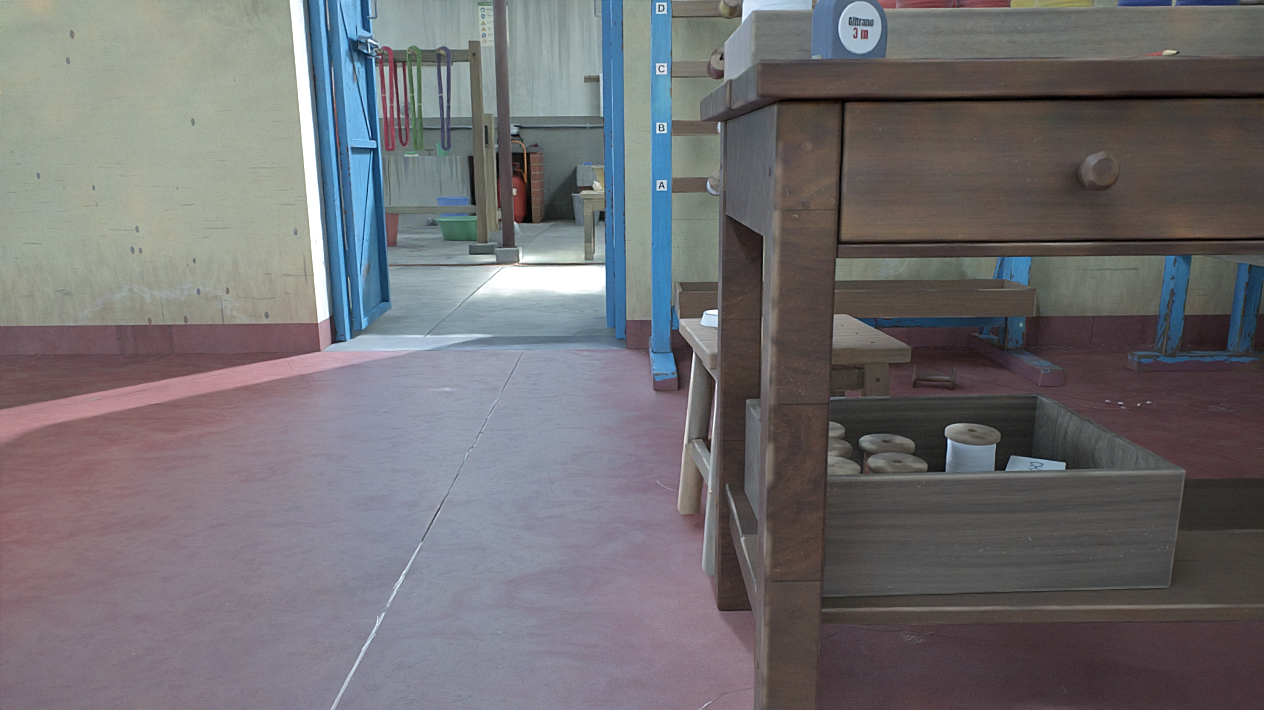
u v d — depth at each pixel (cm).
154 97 285.2
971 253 75.9
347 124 311.5
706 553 139.4
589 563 143.8
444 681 111.8
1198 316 302.2
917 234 75.5
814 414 78.5
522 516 162.8
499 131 541.2
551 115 905.4
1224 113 73.4
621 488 176.1
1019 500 89.5
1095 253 75.9
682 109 286.7
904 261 297.7
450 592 134.6
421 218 858.2
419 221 858.8
